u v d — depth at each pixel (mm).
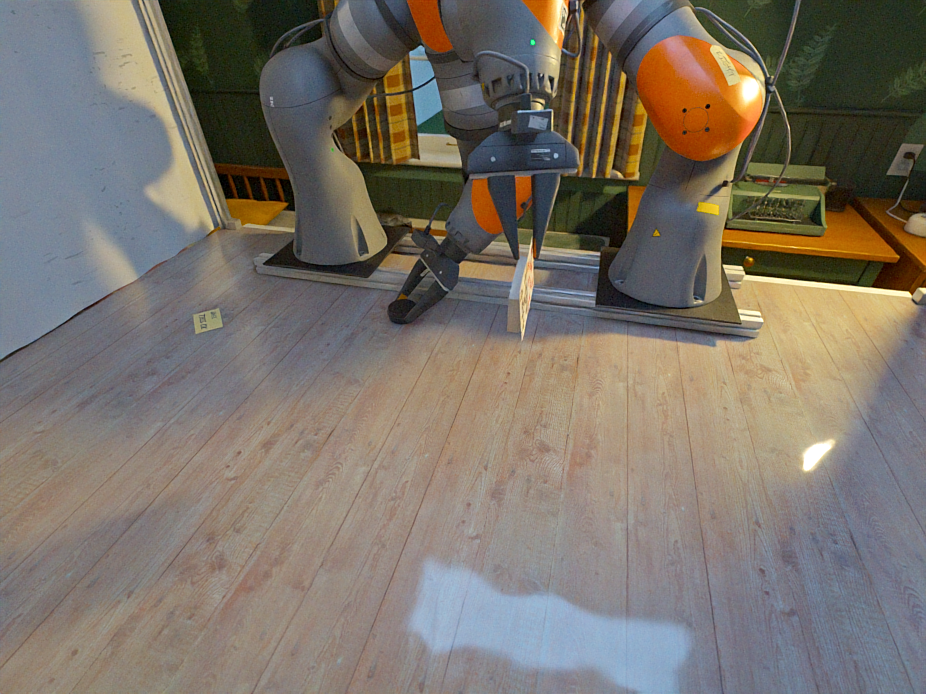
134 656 524
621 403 824
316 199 1082
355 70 899
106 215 1109
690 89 750
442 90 833
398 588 578
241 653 524
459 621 547
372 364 920
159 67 1194
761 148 1870
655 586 575
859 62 1644
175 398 853
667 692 489
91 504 680
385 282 1138
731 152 888
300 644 530
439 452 744
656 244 946
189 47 2243
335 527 644
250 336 1000
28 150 945
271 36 2114
